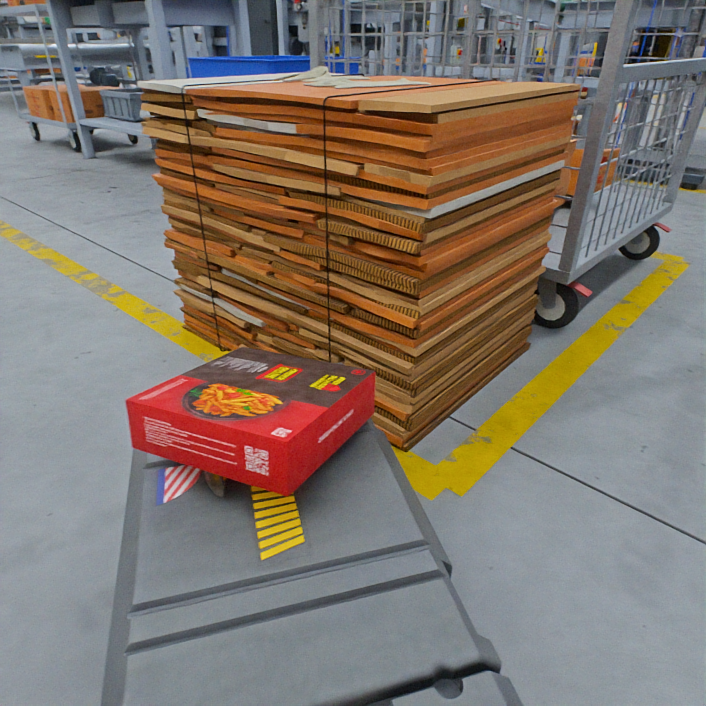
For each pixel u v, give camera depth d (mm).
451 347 922
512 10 3007
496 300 984
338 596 482
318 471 619
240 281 1075
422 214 718
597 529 768
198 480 607
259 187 918
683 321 1336
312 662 428
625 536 757
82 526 776
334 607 470
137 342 1252
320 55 1388
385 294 816
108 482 854
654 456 903
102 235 1947
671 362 1166
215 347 1229
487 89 835
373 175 736
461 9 5954
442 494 829
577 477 860
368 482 603
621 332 1285
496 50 7286
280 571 502
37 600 674
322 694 407
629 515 791
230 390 609
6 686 584
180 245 1159
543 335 1275
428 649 437
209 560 513
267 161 869
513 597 675
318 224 842
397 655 433
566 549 738
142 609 474
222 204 1001
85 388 1086
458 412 1012
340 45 3759
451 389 964
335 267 861
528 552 734
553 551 736
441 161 693
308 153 811
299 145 816
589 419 992
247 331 1122
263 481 524
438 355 894
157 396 591
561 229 1403
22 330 1306
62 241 1889
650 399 1046
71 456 908
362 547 526
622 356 1189
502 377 1116
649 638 628
